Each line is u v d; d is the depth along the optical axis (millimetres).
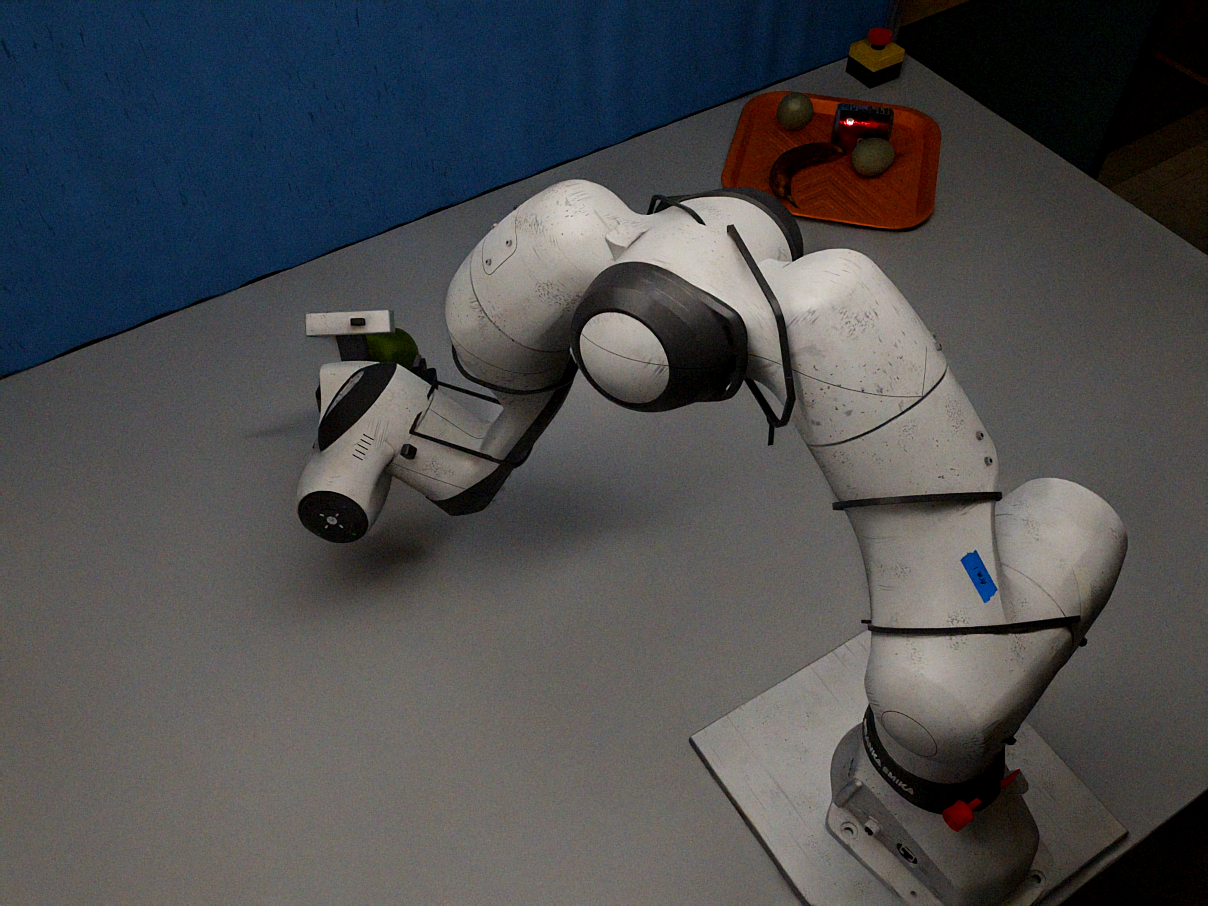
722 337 659
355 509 976
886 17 1846
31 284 1345
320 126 1410
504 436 940
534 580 1194
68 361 1426
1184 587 1171
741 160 1669
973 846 900
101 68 1207
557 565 1206
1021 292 1476
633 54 1611
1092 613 735
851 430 670
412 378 996
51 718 1098
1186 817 1851
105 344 1445
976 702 672
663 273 660
